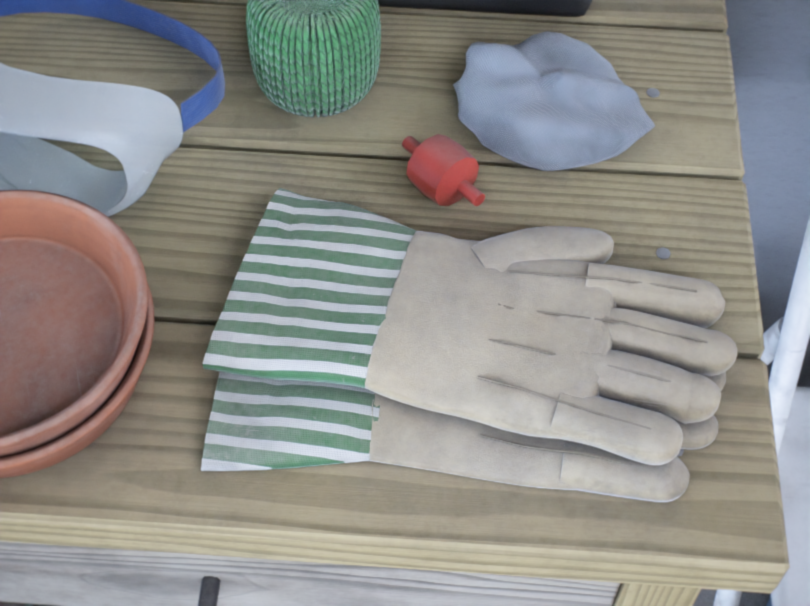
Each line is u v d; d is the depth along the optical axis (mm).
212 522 592
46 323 622
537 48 738
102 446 614
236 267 677
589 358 616
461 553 590
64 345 615
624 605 651
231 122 737
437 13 796
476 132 719
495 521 594
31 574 678
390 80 758
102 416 591
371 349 620
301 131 734
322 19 685
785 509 1082
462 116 716
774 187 1283
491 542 588
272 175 714
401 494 601
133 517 593
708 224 698
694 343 628
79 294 632
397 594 667
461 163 680
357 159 722
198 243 686
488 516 596
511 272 646
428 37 780
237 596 684
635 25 793
